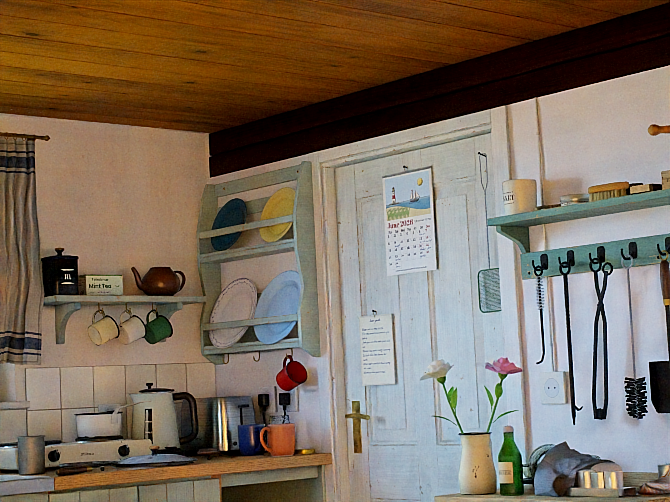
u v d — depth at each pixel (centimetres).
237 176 483.7
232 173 485.9
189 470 406.8
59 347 453.3
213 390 488.9
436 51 393.3
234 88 428.6
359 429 438.2
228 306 481.0
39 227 453.3
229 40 369.6
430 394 415.4
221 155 493.0
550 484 333.0
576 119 371.8
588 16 363.2
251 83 422.8
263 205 470.8
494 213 397.9
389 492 427.8
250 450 441.4
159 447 415.8
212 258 478.9
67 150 462.8
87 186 466.2
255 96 441.6
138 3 331.0
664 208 350.1
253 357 463.0
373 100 434.5
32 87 413.7
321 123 452.9
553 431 375.5
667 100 350.2
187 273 488.1
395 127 426.2
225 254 473.3
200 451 431.0
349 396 442.5
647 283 353.5
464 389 405.4
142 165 480.7
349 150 438.1
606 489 324.7
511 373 355.6
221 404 454.9
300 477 439.3
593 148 367.3
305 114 459.2
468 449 352.9
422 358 418.3
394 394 427.4
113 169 473.3
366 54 392.6
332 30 364.7
